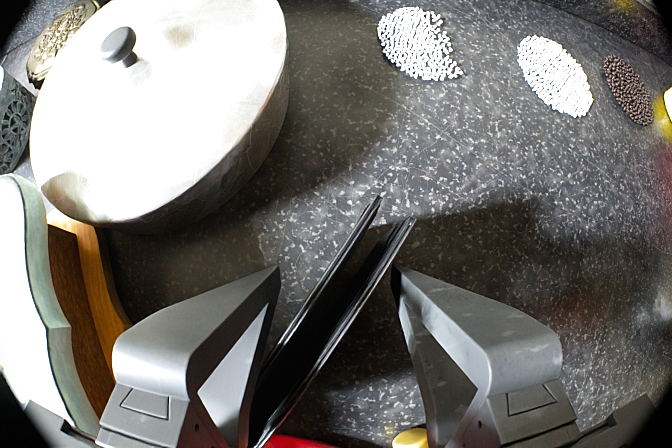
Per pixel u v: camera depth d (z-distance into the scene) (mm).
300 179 200
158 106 147
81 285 160
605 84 236
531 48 233
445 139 210
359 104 212
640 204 210
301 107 210
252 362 96
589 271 195
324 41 223
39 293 100
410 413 172
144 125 145
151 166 141
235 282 105
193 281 183
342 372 176
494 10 244
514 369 56
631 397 171
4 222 100
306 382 104
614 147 220
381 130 209
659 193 215
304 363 125
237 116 150
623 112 231
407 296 111
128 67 151
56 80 152
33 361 87
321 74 216
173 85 150
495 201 202
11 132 172
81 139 142
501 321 71
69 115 145
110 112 146
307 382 103
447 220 198
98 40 158
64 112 146
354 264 190
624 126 227
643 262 198
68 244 158
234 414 81
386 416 171
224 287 99
